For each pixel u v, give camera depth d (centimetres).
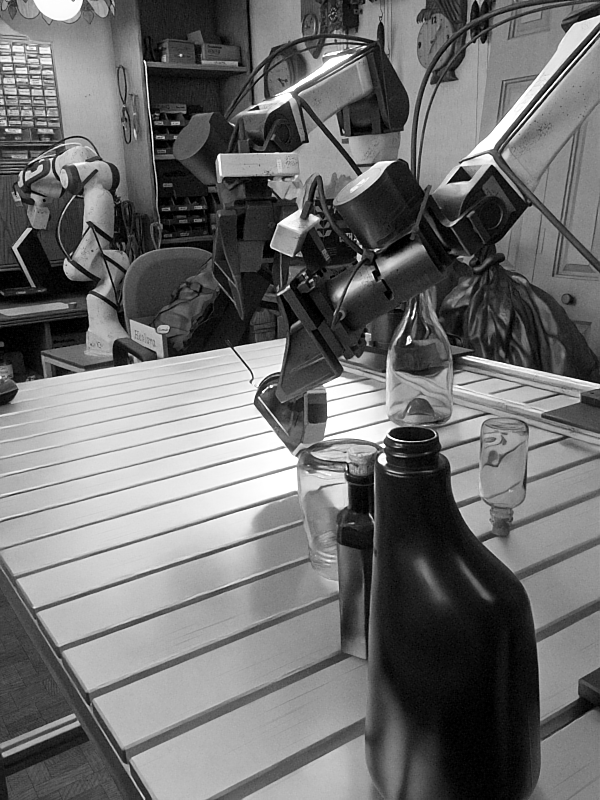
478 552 35.9
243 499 76.3
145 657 51.4
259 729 44.2
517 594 35.1
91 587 60.7
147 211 374.9
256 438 94.4
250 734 43.8
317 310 75.2
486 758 34.6
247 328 251.7
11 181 334.0
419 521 35.4
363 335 77.8
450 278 225.9
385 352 123.7
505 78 247.6
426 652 34.5
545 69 73.5
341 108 105.6
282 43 359.4
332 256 315.6
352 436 93.6
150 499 77.3
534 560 62.0
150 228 359.9
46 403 113.9
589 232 224.7
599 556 62.3
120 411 108.2
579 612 55.0
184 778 40.8
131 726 44.9
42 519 73.7
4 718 177.6
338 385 118.0
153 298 257.3
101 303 292.8
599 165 221.2
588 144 223.9
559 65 71.8
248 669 49.7
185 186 382.3
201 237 386.4
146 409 108.7
